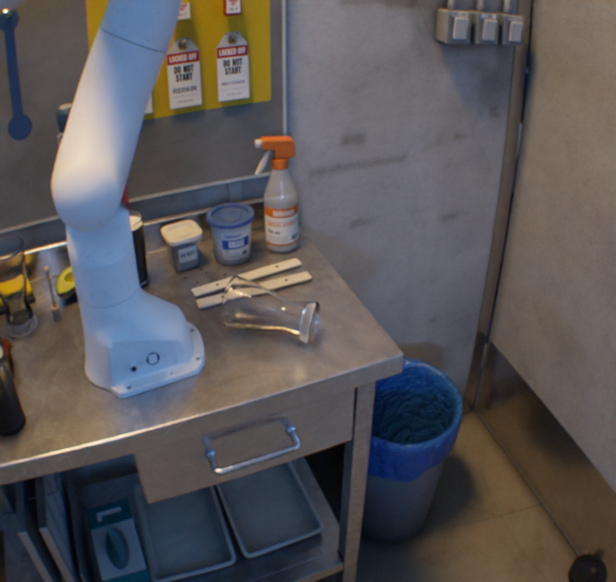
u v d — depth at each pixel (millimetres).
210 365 984
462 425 2091
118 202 744
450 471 1912
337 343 1036
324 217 1479
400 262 1655
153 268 1244
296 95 1294
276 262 1265
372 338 1048
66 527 1231
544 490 1738
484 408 2070
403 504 1563
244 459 989
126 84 722
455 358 1962
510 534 1677
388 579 1573
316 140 1369
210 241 1343
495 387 1980
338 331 1065
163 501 1473
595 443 1472
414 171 1529
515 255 1761
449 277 1767
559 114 1435
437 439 1430
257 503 1481
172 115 1181
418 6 1305
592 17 1212
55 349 1008
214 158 1267
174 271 1234
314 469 1904
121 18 685
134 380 931
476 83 1478
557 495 1667
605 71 1221
